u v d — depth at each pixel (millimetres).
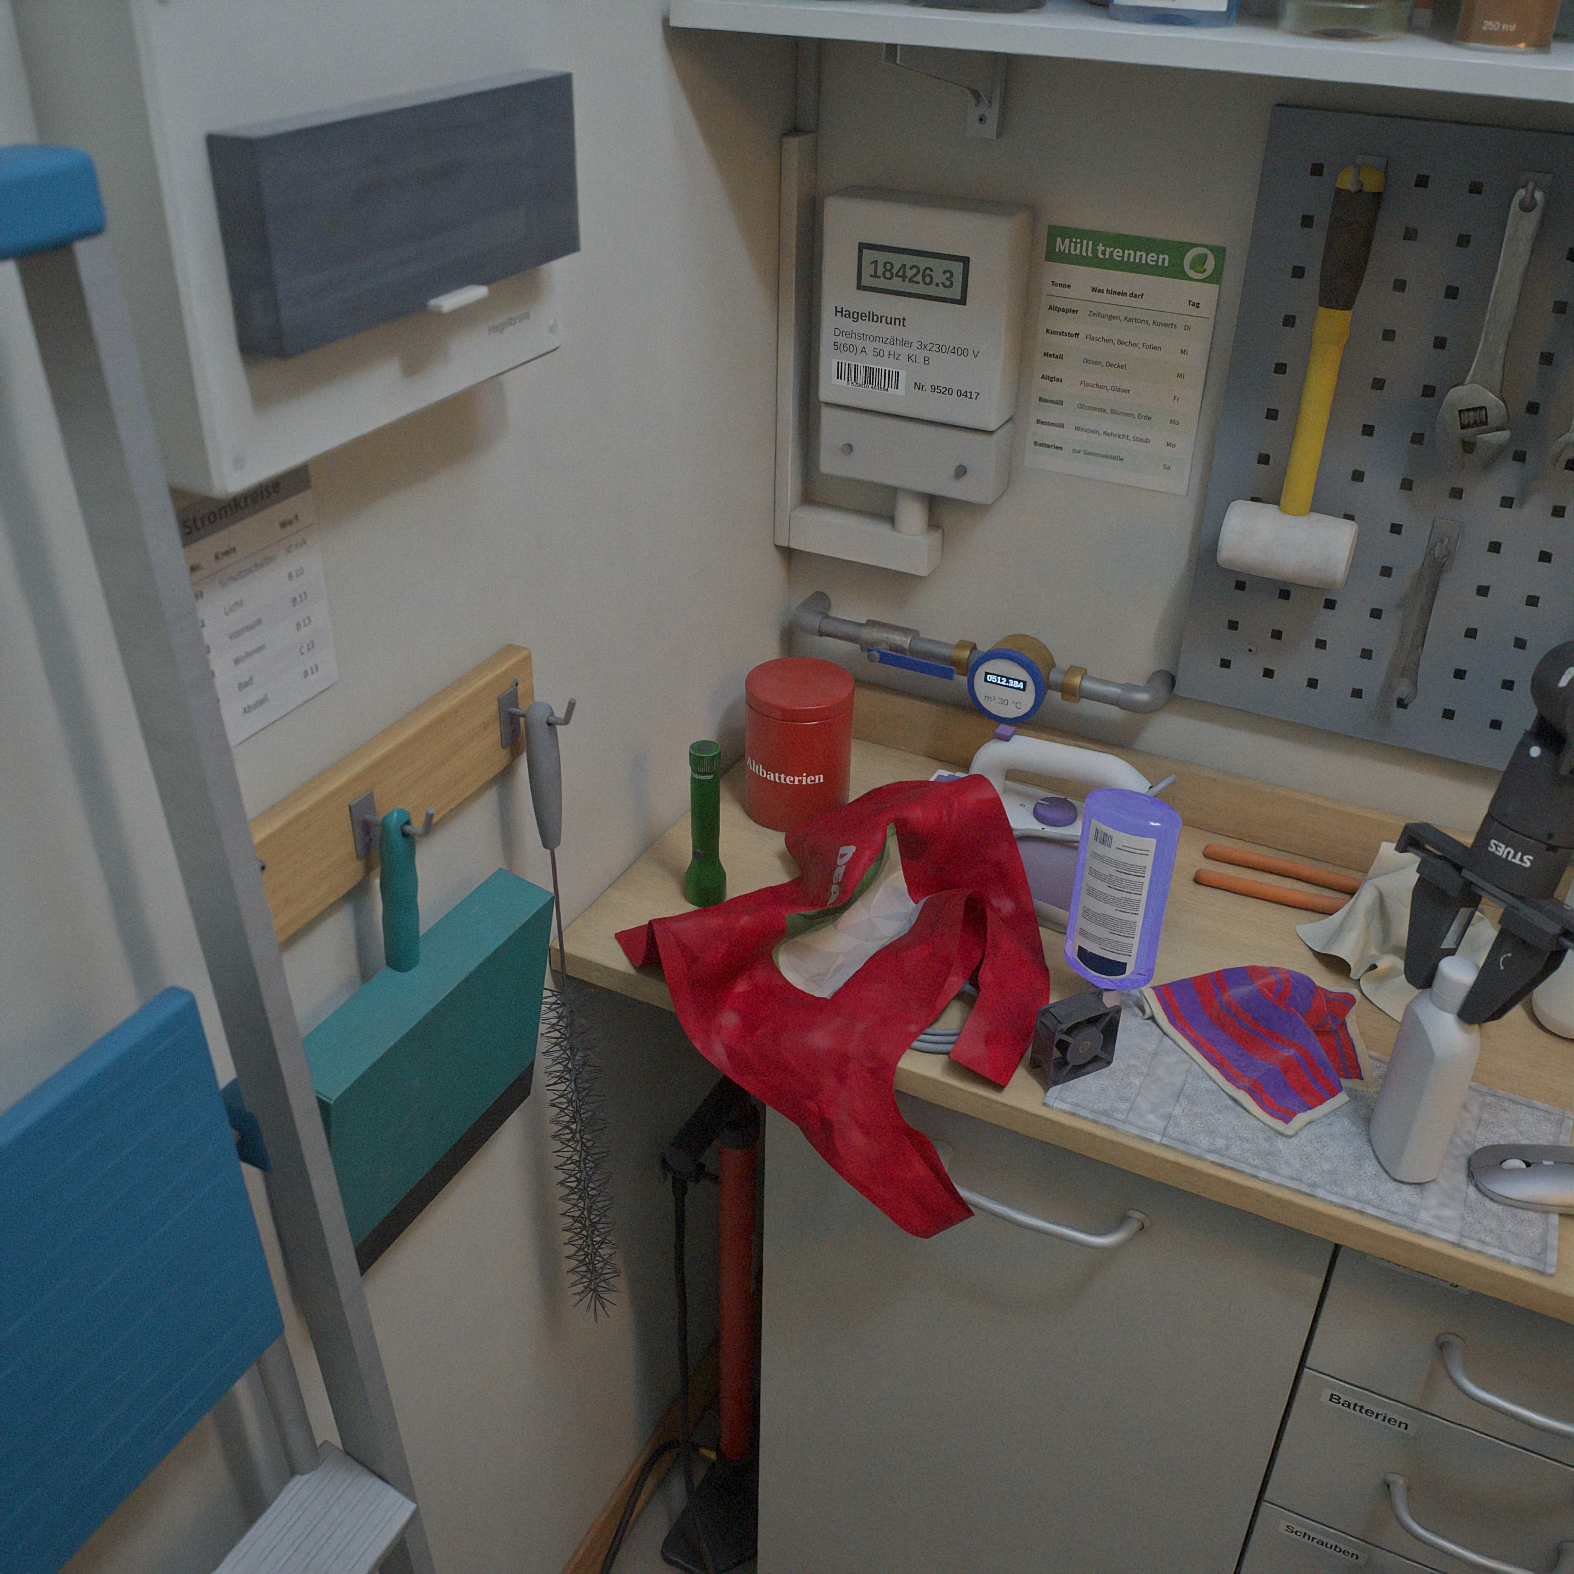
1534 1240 1037
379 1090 994
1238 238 1222
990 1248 1268
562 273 1077
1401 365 1194
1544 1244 1034
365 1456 1032
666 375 1241
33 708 763
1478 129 1097
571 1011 1242
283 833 927
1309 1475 1225
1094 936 1183
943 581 1487
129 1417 803
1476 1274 1030
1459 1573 1202
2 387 702
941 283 1287
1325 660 1332
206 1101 806
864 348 1347
